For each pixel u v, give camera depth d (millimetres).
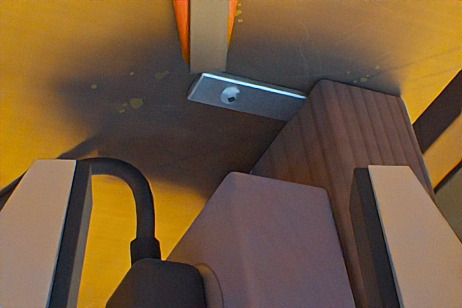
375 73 382
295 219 334
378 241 120
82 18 339
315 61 372
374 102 382
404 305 109
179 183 419
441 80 390
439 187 486
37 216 121
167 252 459
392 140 372
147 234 353
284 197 338
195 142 400
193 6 315
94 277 468
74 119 379
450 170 481
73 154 395
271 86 376
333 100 371
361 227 126
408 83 389
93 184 412
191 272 331
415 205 126
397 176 131
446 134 458
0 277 111
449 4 358
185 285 327
